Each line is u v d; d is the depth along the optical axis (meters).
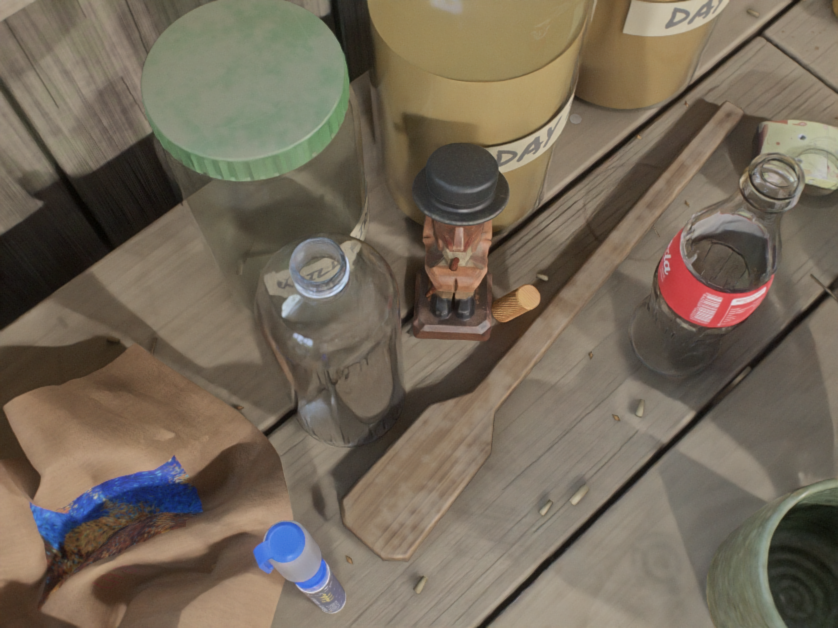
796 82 0.592
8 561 0.446
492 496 0.482
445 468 0.477
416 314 0.510
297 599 0.461
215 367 0.512
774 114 0.581
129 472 0.447
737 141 0.573
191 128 0.368
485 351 0.516
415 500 0.470
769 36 0.608
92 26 0.535
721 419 0.499
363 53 0.752
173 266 0.538
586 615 0.458
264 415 0.501
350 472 0.488
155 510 0.473
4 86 0.534
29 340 0.519
